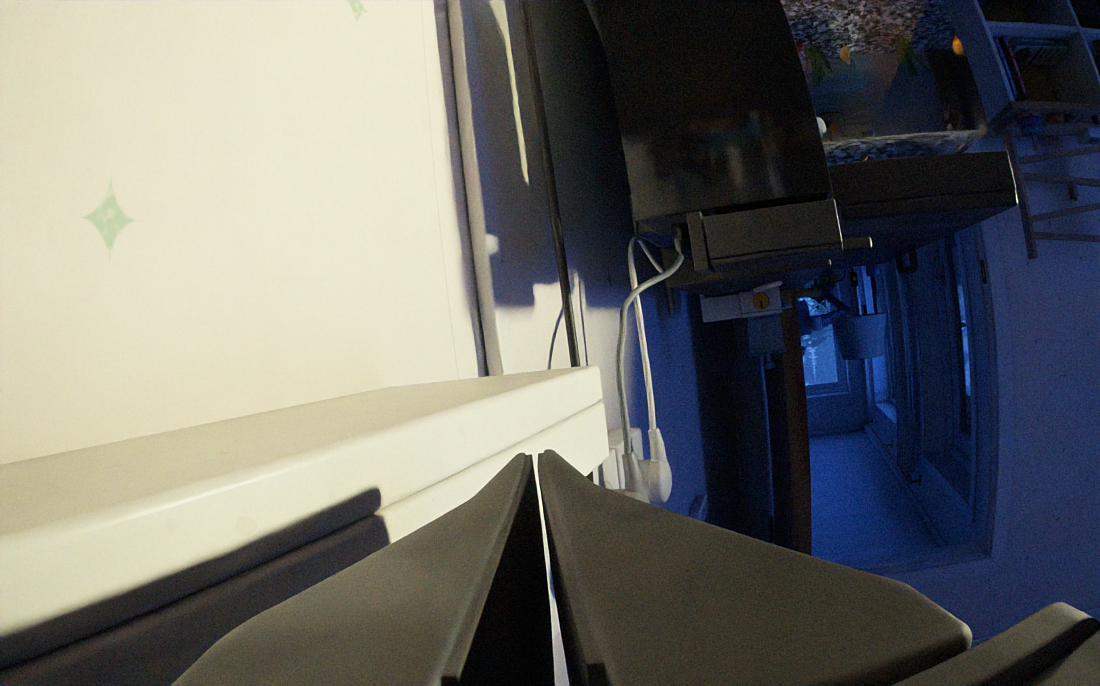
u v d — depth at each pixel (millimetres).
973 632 1538
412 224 293
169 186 157
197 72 165
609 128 719
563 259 331
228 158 182
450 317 319
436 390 191
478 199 342
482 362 347
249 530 70
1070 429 1376
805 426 1009
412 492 107
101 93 127
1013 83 1161
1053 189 1344
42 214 112
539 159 472
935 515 2658
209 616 60
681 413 940
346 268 242
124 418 137
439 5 335
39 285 112
